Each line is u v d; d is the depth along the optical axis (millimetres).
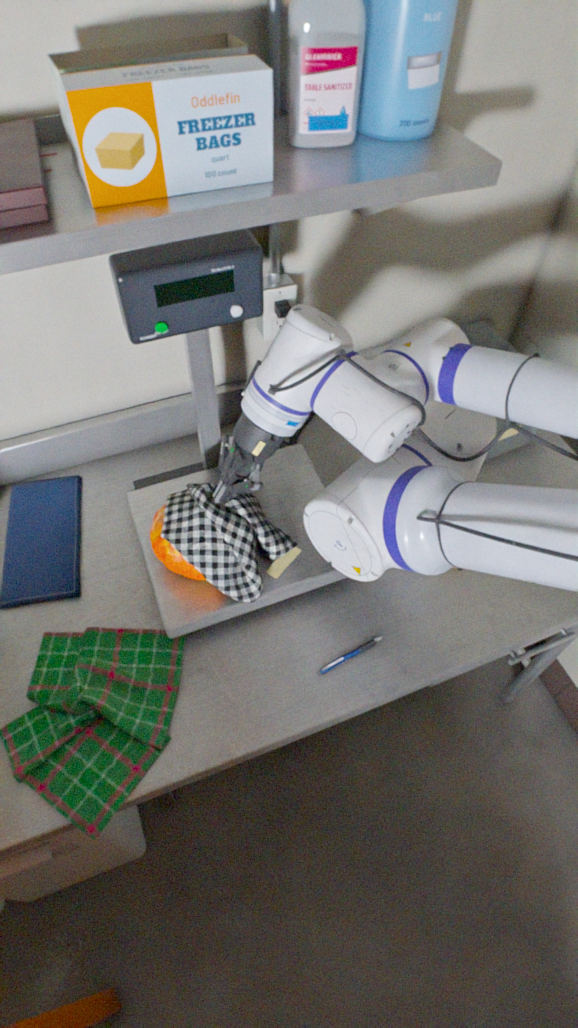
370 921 1472
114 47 680
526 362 712
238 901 1495
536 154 1119
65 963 1402
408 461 874
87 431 1187
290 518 1086
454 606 1057
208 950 1428
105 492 1205
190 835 1589
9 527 1139
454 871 1544
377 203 762
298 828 1605
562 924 1469
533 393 695
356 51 709
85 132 612
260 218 717
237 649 1000
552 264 1322
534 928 1464
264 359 808
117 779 863
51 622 1023
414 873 1541
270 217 721
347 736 1762
